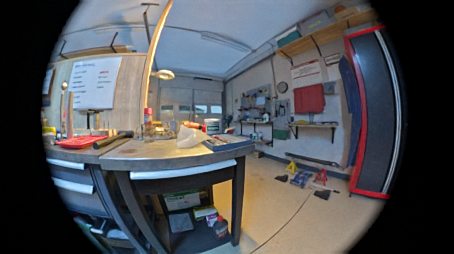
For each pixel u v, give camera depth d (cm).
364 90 46.3
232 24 145.7
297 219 53.8
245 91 308.0
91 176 14.4
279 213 68.1
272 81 216.7
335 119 103.5
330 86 103.2
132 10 72.7
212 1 96.1
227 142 39.4
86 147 17.6
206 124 68.0
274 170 161.8
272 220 61.6
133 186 23.0
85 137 24.4
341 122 94.7
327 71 108.8
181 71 335.3
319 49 112.2
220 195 108.1
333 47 89.9
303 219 51.1
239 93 336.5
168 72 83.5
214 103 396.1
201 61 280.8
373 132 37.7
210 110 390.4
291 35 124.7
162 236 40.7
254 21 134.7
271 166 179.2
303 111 147.3
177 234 38.6
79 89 34.0
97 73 43.7
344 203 42.5
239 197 41.8
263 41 188.3
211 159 33.0
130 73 61.6
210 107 390.7
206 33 162.3
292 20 114.2
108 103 51.4
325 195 63.7
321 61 114.6
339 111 97.7
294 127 171.1
